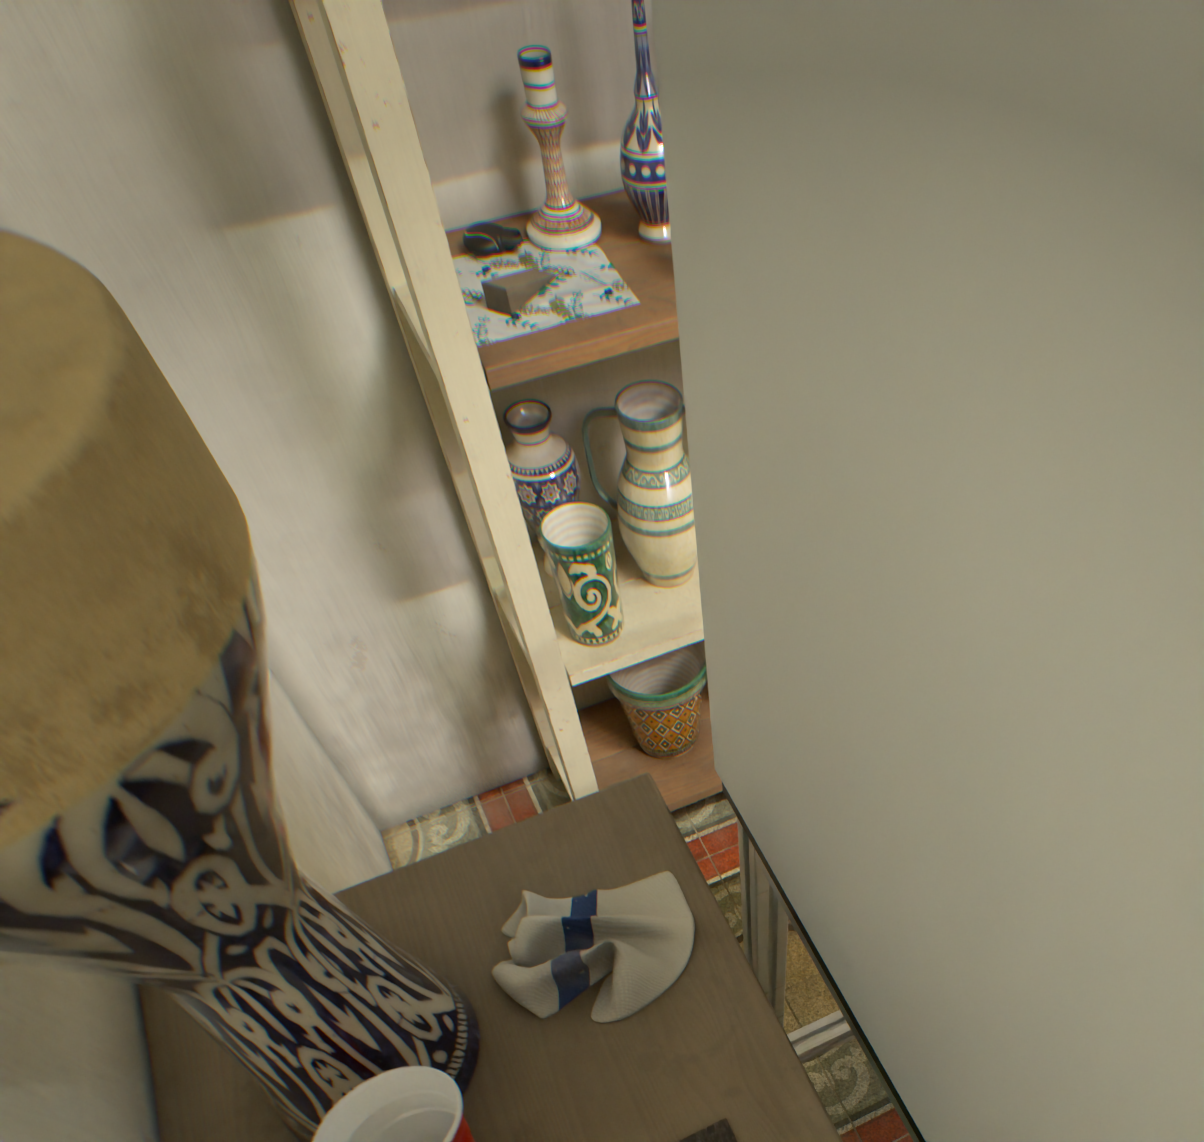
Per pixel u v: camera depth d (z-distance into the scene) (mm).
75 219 846
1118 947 263
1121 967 266
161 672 204
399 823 1687
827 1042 1223
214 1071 507
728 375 366
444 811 1702
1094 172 170
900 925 429
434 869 572
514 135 945
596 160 995
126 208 856
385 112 673
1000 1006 357
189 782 227
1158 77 151
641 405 1127
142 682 200
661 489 1142
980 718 286
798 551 369
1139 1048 274
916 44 200
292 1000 370
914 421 256
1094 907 267
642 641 1237
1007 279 201
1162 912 237
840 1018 1237
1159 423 178
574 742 1314
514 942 527
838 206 251
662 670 1576
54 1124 413
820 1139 484
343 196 921
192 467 214
